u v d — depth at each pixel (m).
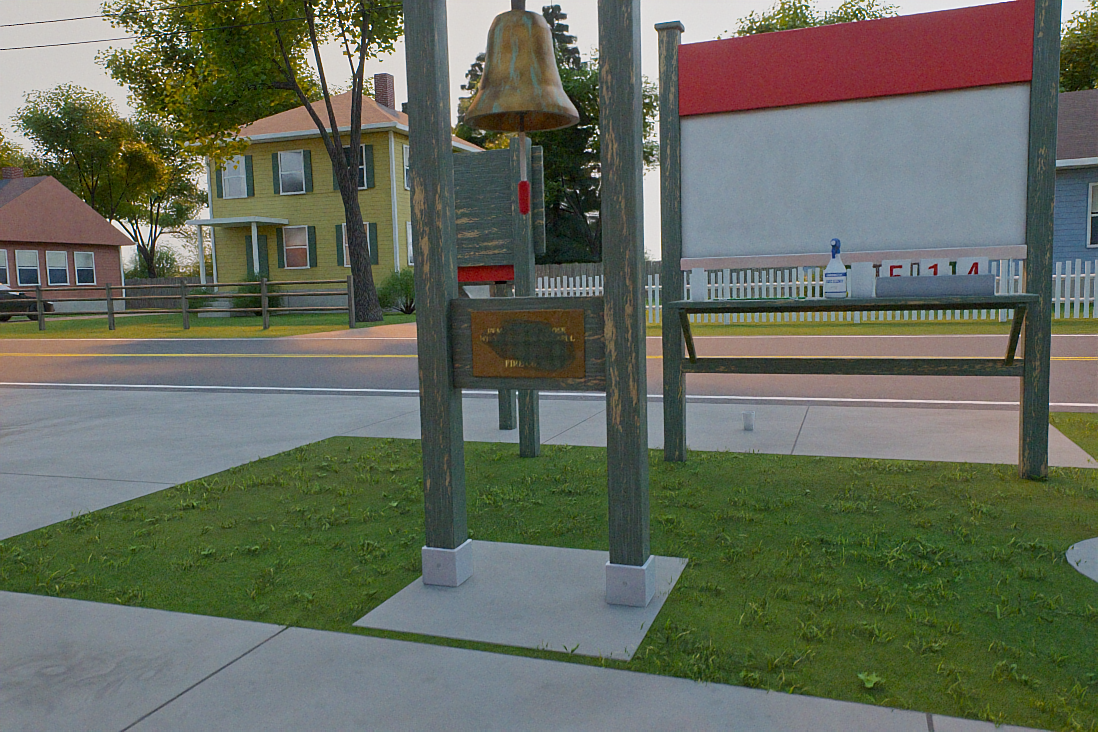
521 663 2.113
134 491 4.071
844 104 3.979
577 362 2.489
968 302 3.574
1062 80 39.919
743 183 4.166
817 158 4.041
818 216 4.063
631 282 2.378
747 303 3.881
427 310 2.604
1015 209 3.784
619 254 2.382
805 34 3.981
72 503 3.878
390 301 27.920
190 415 6.501
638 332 2.390
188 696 2.001
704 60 4.146
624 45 2.323
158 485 4.181
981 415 5.514
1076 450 4.398
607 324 2.413
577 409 6.236
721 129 4.178
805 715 1.832
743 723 1.805
